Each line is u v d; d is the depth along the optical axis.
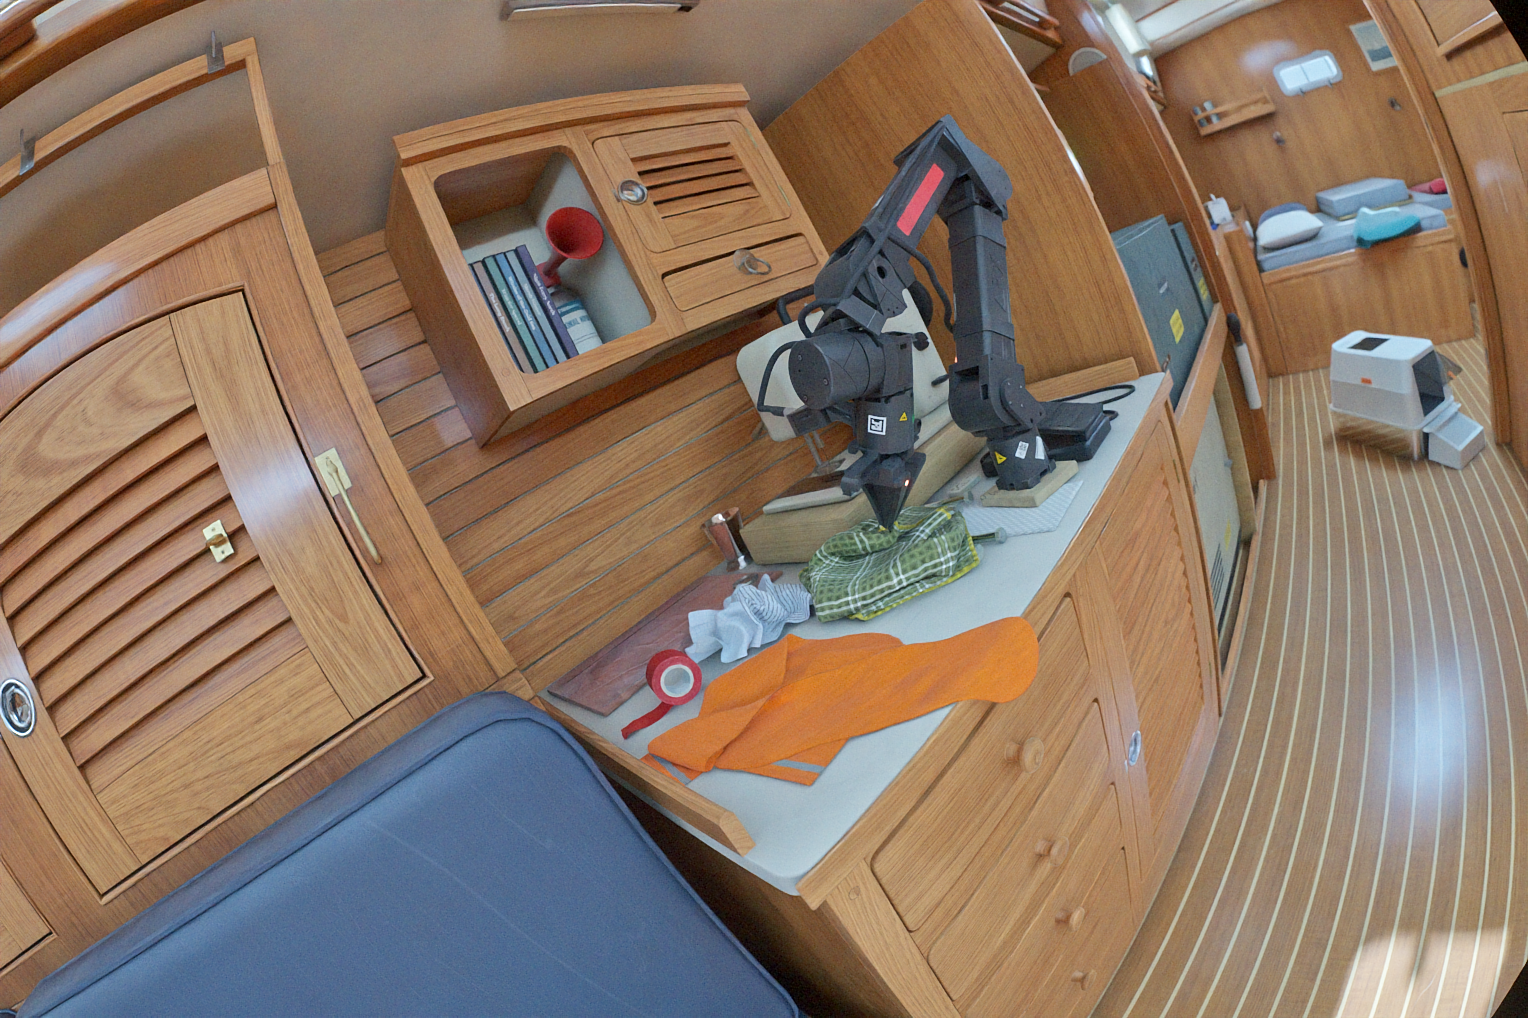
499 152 0.656
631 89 0.811
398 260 0.739
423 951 0.276
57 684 0.221
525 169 0.774
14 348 0.200
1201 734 0.825
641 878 0.369
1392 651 0.707
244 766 0.305
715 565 0.995
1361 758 0.603
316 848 0.261
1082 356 0.884
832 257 0.553
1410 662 0.649
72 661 0.235
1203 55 2.313
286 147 0.488
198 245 0.308
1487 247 0.556
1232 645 1.045
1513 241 0.397
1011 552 0.539
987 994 0.422
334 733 0.350
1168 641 0.722
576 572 0.896
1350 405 1.286
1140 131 1.290
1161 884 0.709
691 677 0.580
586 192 0.759
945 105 0.817
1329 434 1.467
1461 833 0.320
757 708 0.474
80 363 0.248
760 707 0.473
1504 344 0.617
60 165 0.235
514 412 0.671
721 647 0.649
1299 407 1.750
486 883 0.311
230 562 0.323
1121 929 0.617
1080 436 0.636
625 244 0.749
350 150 0.572
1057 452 0.660
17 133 0.157
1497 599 0.520
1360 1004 0.271
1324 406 1.627
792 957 0.540
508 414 0.661
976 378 0.596
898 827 0.372
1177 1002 0.501
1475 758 0.381
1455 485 0.826
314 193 0.591
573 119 0.700
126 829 0.233
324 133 0.515
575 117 0.701
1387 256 1.375
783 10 0.780
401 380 0.771
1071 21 1.260
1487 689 0.436
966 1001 0.404
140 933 0.181
